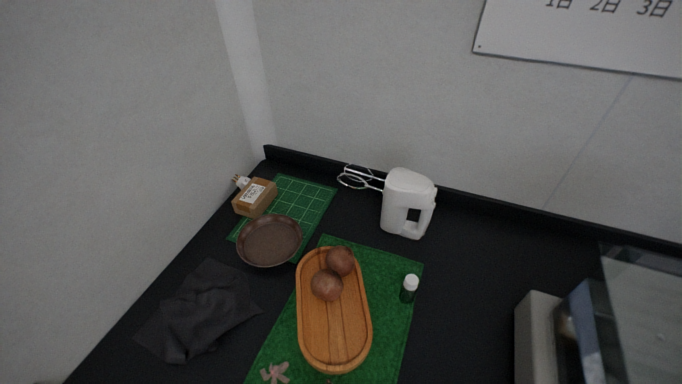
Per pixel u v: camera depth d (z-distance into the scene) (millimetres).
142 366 648
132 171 657
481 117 760
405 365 647
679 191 708
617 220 810
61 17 478
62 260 570
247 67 896
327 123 943
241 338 687
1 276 490
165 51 658
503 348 669
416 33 688
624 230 815
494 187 879
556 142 735
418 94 779
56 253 558
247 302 738
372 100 837
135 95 621
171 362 643
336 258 735
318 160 1037
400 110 826
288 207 957
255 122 1018
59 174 530
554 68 638
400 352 661
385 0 667
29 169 489
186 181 810
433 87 754
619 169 724
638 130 657
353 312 713
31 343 557
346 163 1014
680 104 602
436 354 661
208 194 904
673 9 512
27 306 536
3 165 458
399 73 761
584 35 576
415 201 751
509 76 678
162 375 636
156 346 673
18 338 535
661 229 783
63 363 623
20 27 437
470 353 662
